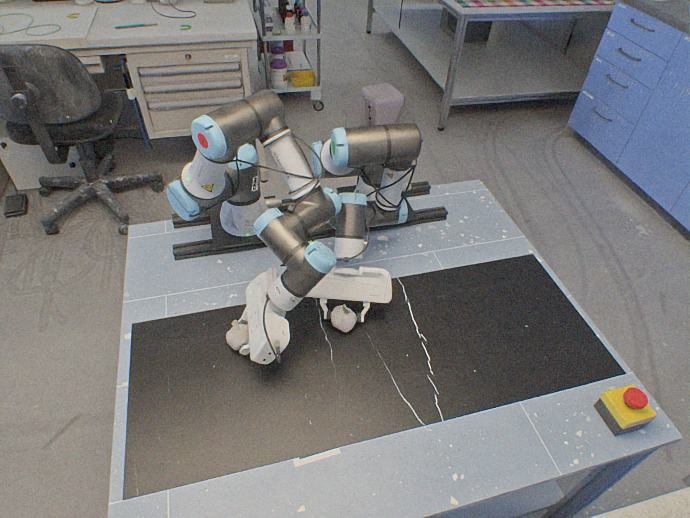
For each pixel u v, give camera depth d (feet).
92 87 6.056
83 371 5.678
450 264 3.885
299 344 3.249
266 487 2.573
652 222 8.284
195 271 3.699
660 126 7.842
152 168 8.756
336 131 2.922
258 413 2.874
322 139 9.759
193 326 3.315
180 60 6.606
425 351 3.254
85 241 7.287
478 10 8.508
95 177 7.548
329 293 3.303
